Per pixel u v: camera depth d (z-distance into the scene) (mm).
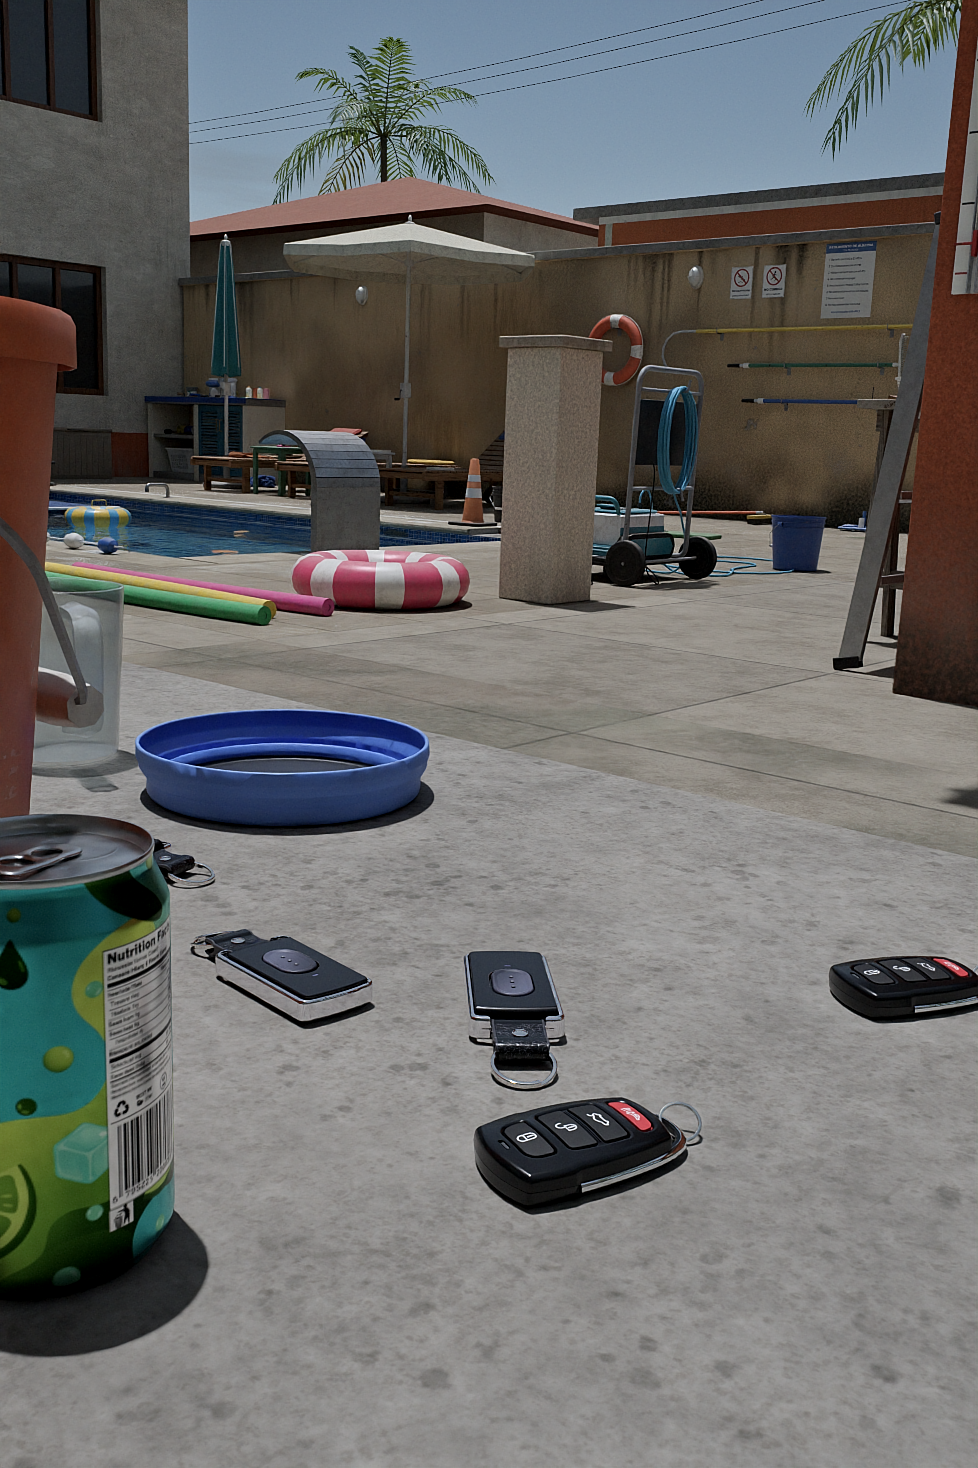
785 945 617
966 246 3255
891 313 10299
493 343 12871
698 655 4056
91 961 332
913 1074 494
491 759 951
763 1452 306
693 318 11423
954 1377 333
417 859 722
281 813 764
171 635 4061
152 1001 351
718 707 3268
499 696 3303
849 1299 362
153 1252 371
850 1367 335
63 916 328
